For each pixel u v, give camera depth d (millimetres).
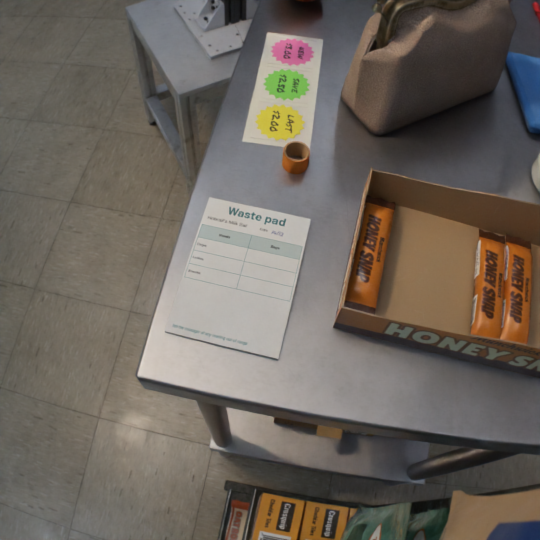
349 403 446
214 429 806
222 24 1213
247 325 471
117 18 1953
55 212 1520
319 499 1154
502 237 514
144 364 455
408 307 488
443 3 477
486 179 564
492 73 579
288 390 450
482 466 1227
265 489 1161
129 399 1280
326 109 598
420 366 463
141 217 1521
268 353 460
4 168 1591
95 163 1606
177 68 1159
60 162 1606
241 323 472
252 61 632
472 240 524
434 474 881
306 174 554
